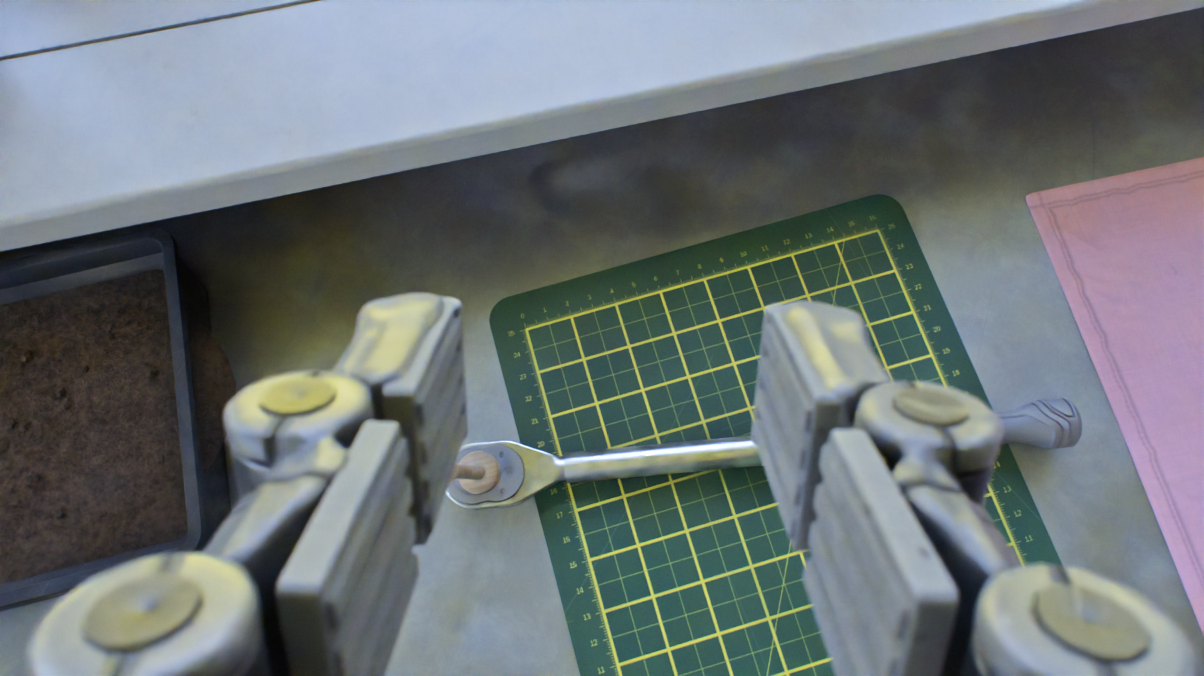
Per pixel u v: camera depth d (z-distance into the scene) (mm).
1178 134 497
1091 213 482
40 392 427
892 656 72
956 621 77
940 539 77
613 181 498
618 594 423
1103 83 509
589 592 424
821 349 107
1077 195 486
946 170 494
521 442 448
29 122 400
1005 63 515
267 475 88
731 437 432
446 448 112
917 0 408
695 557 428
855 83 514
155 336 434
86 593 65
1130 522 430
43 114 401
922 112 507
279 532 75
